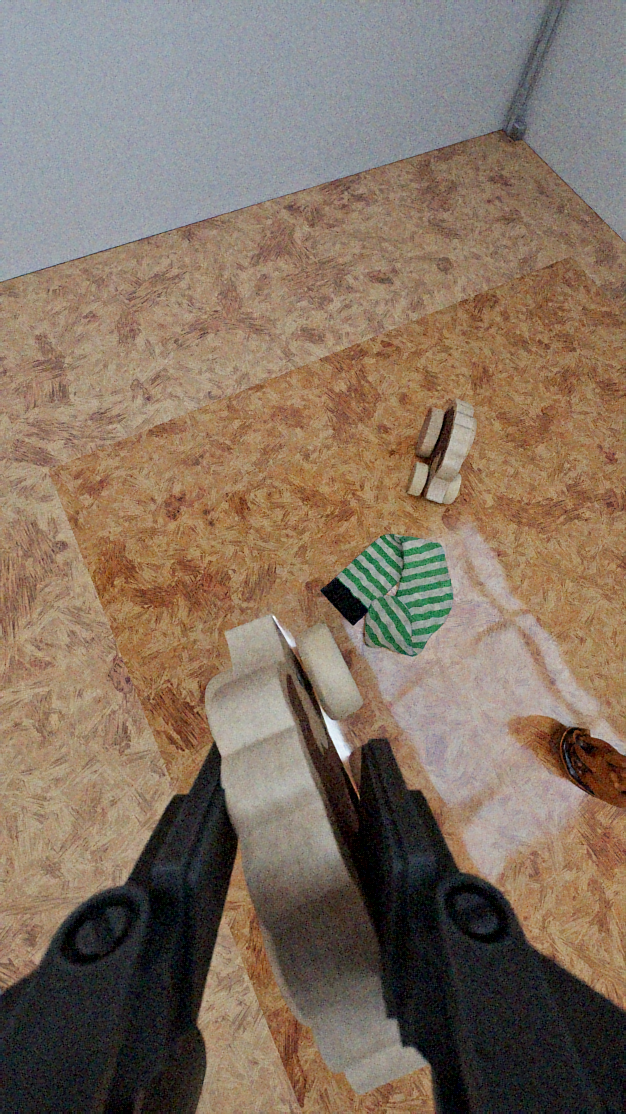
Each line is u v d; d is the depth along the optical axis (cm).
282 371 48.3
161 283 51.3
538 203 61.2
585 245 59.0
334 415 46.8
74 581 38.9
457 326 52.3
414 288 54.0
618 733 37.9
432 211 59.0
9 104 37.6
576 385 50.6
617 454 47.8
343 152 56.8
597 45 52.2
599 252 58.7
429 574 40.3
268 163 53.1
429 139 61.5
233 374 47.7
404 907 6.0
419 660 38.7
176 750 35.0
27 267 49.6
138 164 46.3
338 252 55.1
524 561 42.7
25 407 44.4
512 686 38.6
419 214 58.6
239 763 7.9
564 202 61.7
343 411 47.0
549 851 34.5
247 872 6.9
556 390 50.1
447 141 63.3
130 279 51.1
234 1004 30.1
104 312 49.2
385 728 36.7
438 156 63.1
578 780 34.3
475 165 63.1
